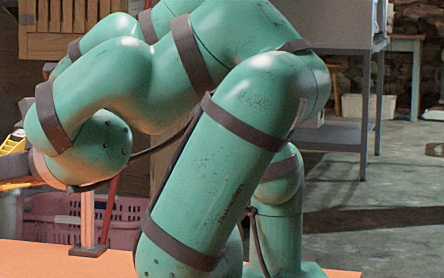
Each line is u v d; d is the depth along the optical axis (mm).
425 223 5263
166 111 1098
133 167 4683
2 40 4829
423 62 9223
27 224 4353
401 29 9230
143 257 1021
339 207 5638
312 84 989
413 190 6052
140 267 1026
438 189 6073
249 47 1043
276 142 949
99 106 1091
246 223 5301
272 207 1534
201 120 979
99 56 1088
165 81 1081
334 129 6889
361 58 9419
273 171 1426
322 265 4538
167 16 1536
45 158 1180
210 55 1058
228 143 955
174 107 1096
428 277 4336
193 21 1068
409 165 6823
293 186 1444
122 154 1146
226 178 962
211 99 972
